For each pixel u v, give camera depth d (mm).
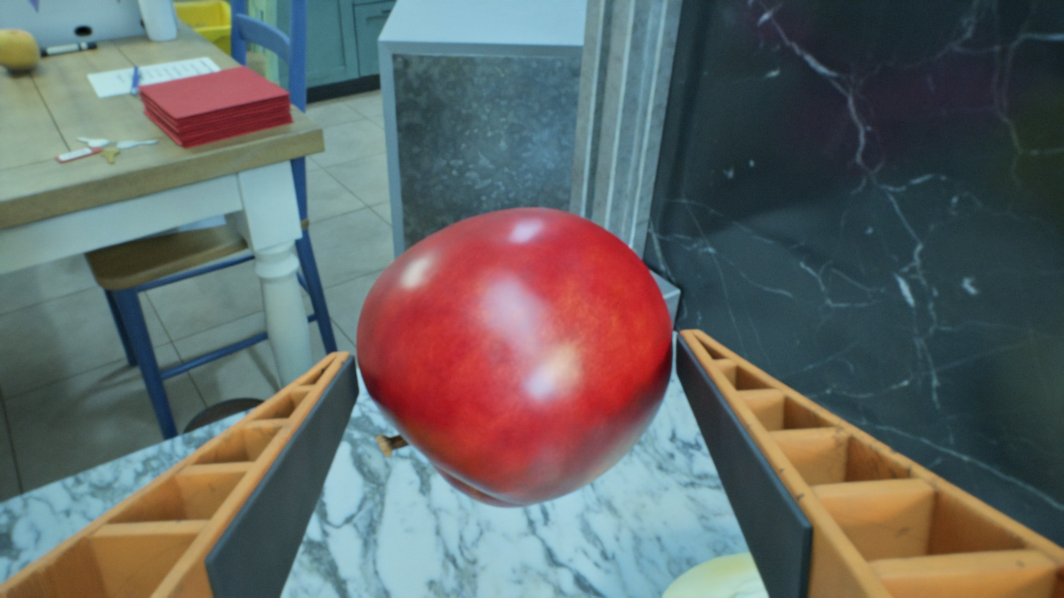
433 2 1287
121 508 92
